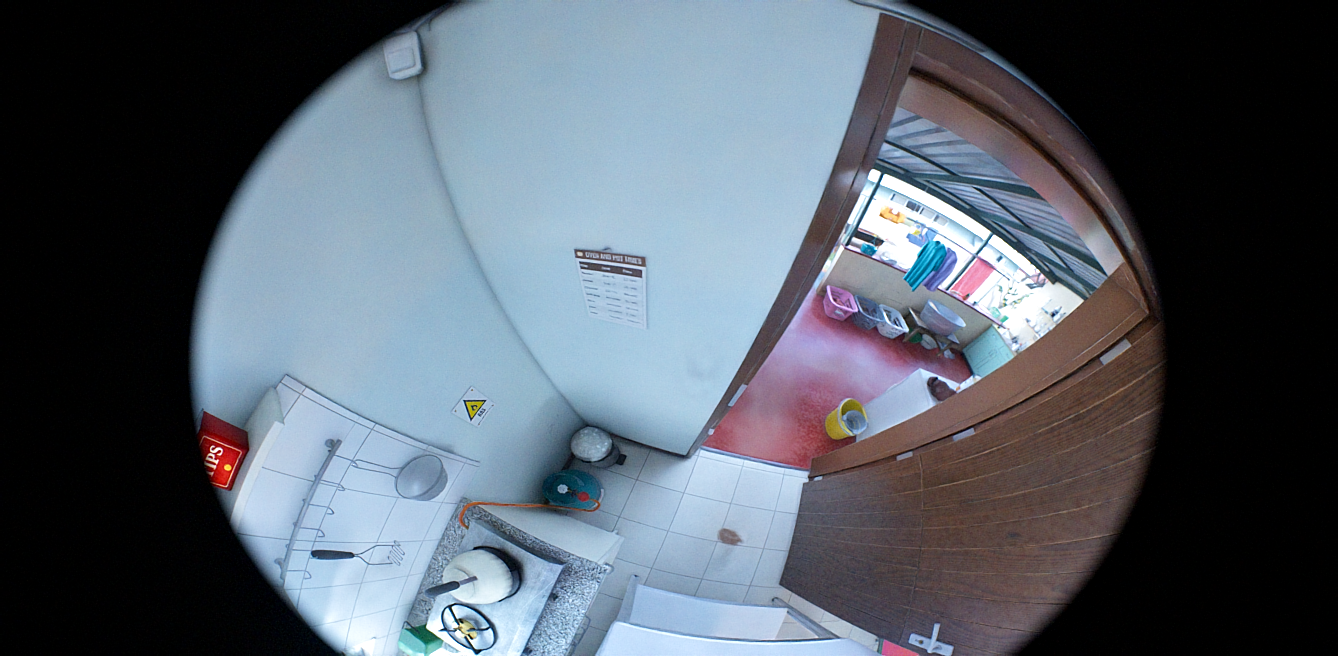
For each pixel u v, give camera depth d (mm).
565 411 1327
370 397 310
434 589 205
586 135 215
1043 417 249
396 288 319
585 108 175
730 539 1290
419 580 328
